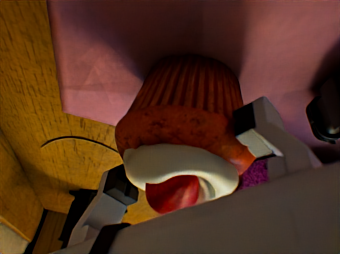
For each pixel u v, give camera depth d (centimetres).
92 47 17.0
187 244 9.8
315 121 16.2
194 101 13.9
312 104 16.6
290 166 9.8
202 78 14.8
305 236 7.6
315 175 8.4
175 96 13.9
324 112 15.6
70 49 17.5
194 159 13.1
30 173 41.3
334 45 14.1
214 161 13.3
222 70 16.0
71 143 29.8
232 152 13.7
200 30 14.6
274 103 18.6
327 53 14.6
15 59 19.4
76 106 23.2
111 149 29.0
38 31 16.8
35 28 16.6
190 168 13.1
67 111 24.1
